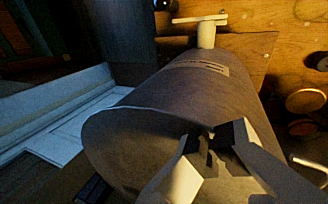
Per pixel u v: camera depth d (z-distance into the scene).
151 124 0.089
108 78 1.818
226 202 0.095
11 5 1.239
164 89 0.122
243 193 0.086
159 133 0.089
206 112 0.094
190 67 0.174
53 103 1.233
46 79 1.237
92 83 1.593
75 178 0.374
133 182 0.140
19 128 1.016
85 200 0.315
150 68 1.533
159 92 0.118
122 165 0.131
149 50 1.422
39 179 0.822
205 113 0.092
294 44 0.375
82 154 0.446
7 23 1.365
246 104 0.125
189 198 0.057
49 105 1.205
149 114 0.086
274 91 0.426
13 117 0.996
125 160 0.123
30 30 1.326
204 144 0.064
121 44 1.518
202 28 0.270
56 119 1.226
